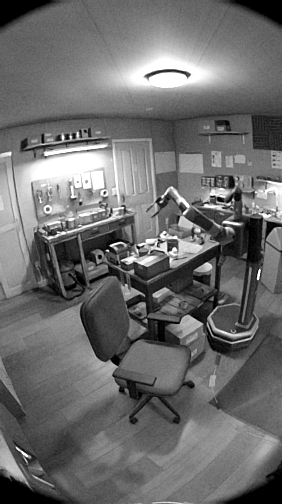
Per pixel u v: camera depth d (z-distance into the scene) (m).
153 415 1.526
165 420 1.470
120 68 1.370
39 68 1.069
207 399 1.605
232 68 1.323
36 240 3.359
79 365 2.074
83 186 3.619
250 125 3.353
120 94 2.152
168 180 4.852
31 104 1.852
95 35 0.802
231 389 1.651
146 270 1.780
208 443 1.215
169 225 5.126
